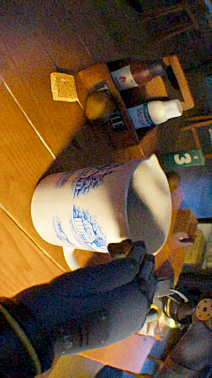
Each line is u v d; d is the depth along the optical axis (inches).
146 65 19.07
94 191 13.00
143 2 113.23
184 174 126.81
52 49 19.08
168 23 146.16
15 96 16.15
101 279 5.86
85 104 21.11
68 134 20.55
